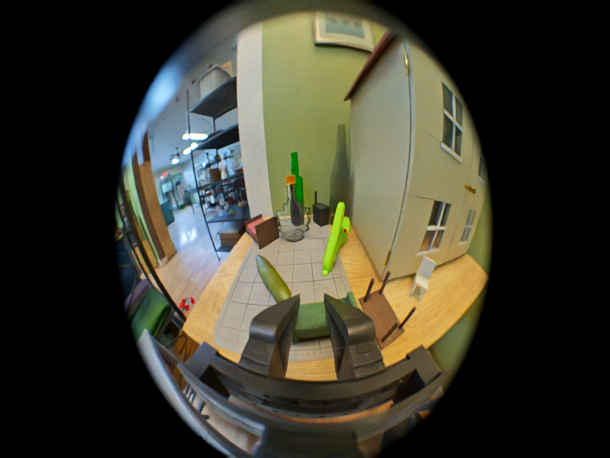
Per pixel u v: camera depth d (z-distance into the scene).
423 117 0.079
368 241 0.283
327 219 0.439
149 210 0.831
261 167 0.480
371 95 0.174
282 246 0.354
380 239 0.222
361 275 0.244
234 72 1.199
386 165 0.180
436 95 0.054
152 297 0.208
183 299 0.723
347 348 0.051
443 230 0.145
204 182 2.886
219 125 3.103
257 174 0.494
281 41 0.236
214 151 4.793
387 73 0.102
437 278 0.169
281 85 0.333
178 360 0.156
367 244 0.289
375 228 0.245
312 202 0.534
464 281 0.111
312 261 0.295
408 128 0.103
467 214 0.110
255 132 0.417
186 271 1.094
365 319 0.057
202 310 0.171
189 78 0.616
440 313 0.107
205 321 0.154
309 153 0.449
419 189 0.123
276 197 0.535
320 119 0.389
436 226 0.143
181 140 2.399
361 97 0.221
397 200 0.159
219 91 0.592
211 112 0.827
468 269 0.124
